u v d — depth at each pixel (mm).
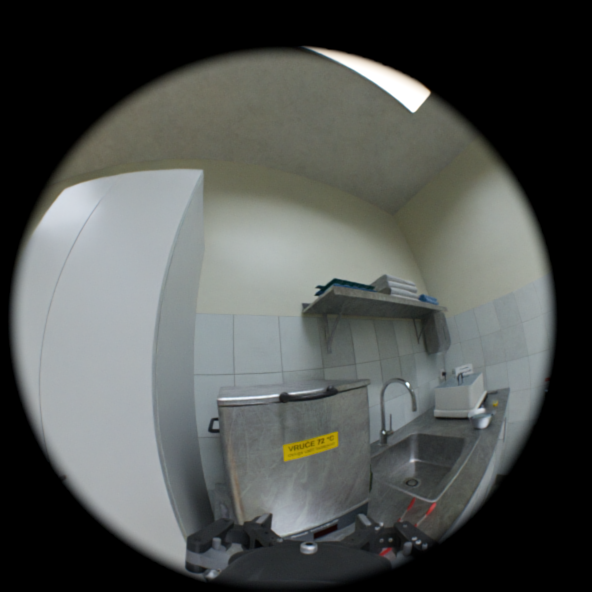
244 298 769
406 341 1049
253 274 820
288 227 998
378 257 1231
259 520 86
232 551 167
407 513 209
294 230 1005
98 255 235
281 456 264
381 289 819
